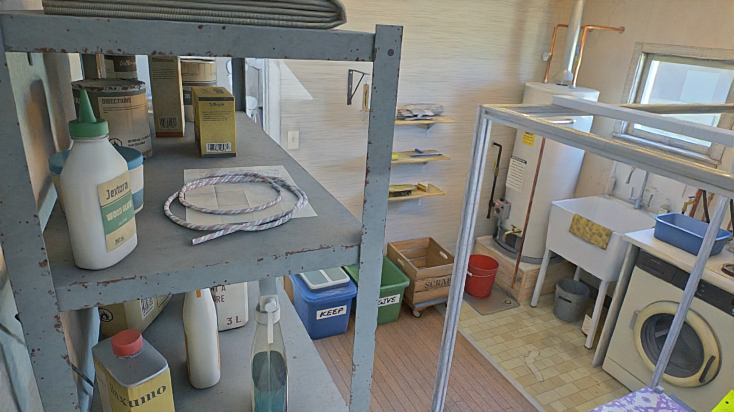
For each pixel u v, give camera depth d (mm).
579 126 3226
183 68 1069
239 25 433
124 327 842
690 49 2823
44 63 785
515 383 2733
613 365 2807
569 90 3145
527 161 3409
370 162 522
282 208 646
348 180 3249
